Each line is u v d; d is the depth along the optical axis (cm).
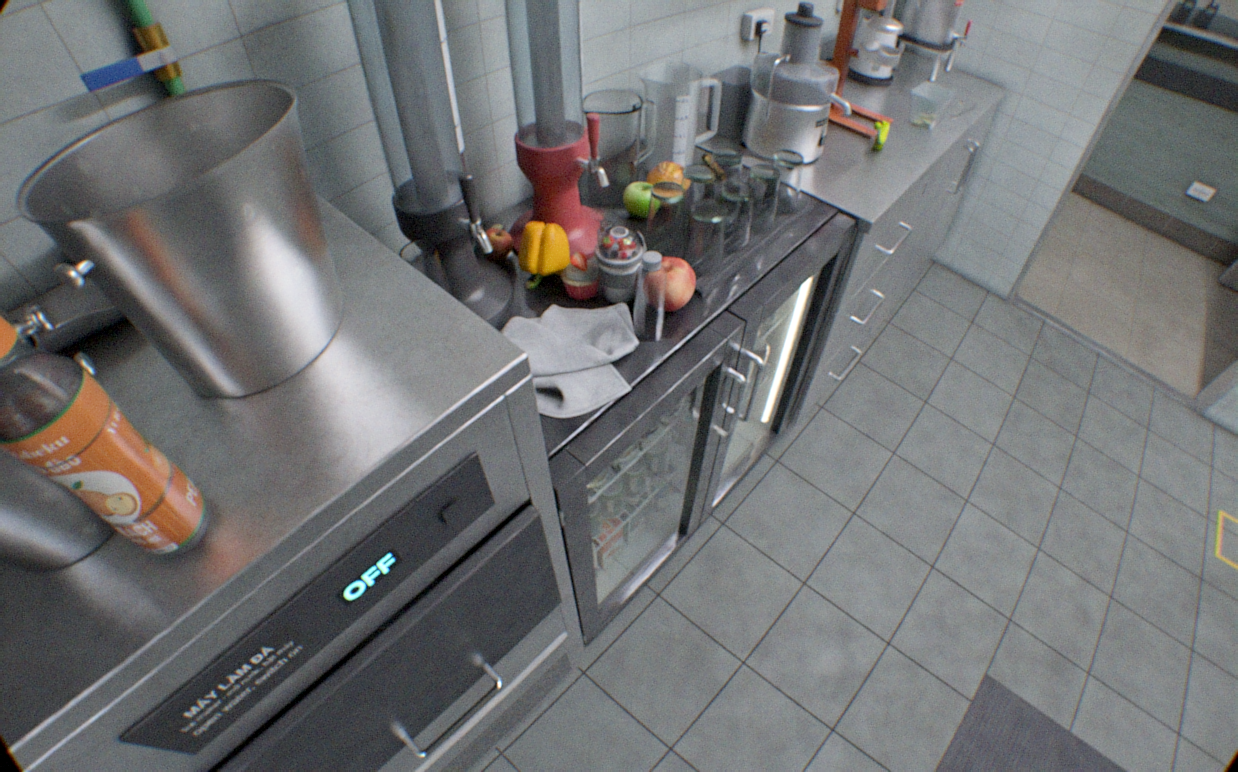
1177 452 184.1
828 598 155.2
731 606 154.6
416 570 56.4
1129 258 271.0
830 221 120.1
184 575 36.9
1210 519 164.2
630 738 131.4
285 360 48.2
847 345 176.8
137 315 38.5
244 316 42.2
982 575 157.1
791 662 143.6
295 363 49.4
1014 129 196.5
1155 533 162.0
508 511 64.8
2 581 35.2
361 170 90.0
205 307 39.4
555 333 92.2
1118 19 150.5
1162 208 281.5
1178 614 143.0
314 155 81.9
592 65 115.9
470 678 78.0
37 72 48.9
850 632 148.3
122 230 31.7
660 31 124.8
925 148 146.0
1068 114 178.2
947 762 122.5
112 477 30.7
